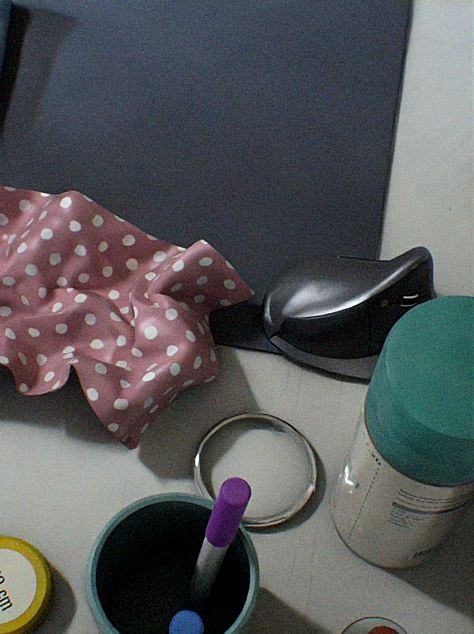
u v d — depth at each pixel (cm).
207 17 77.5
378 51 76.7
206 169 72.3
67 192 66.8
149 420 64.3
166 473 63.9
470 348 46.1
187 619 46.1
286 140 73.4
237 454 64.5
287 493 63.6
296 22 77.5
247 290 65.5
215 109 74.3
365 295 63.6
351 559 62.1
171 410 65.5
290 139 73.4
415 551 58.9
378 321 64.1
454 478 48.3
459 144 73.9
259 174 72.2
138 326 63.0
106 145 72.8
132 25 77.1
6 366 66.4
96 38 76.5
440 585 61.6
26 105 74.0
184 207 71.0
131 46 76.3
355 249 70.1
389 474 50.4
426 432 45.0
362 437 51.5
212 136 73.4
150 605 60.1
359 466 53.5
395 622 60.7
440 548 62.1
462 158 73.5
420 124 74.5
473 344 46.2
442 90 75.7
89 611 60.5
